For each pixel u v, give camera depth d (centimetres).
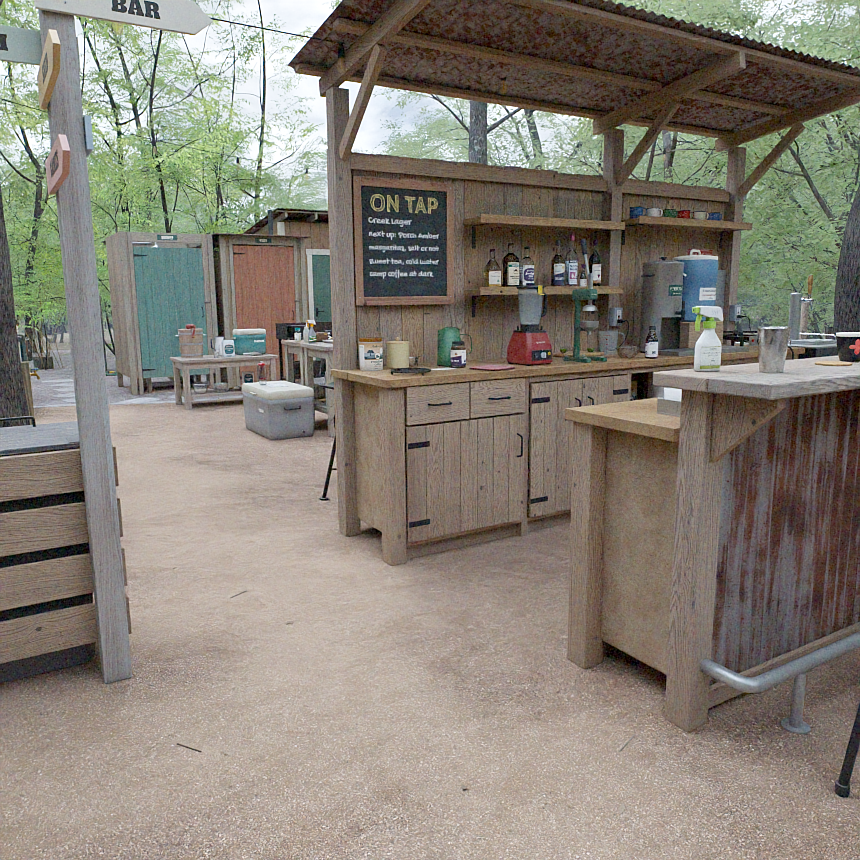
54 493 238.3
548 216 446.3
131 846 174.3
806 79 437.1
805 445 236.1
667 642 229.4
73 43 215.1
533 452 386.6
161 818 183.5
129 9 219.7
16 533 234.2
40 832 179.1
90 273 226.4
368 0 307.2
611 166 456.8
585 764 202.9
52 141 218.4
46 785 196.4
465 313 425.2
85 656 261.6
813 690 239.3
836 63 415.2
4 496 230.9
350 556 366.4
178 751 210.5
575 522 250.3
